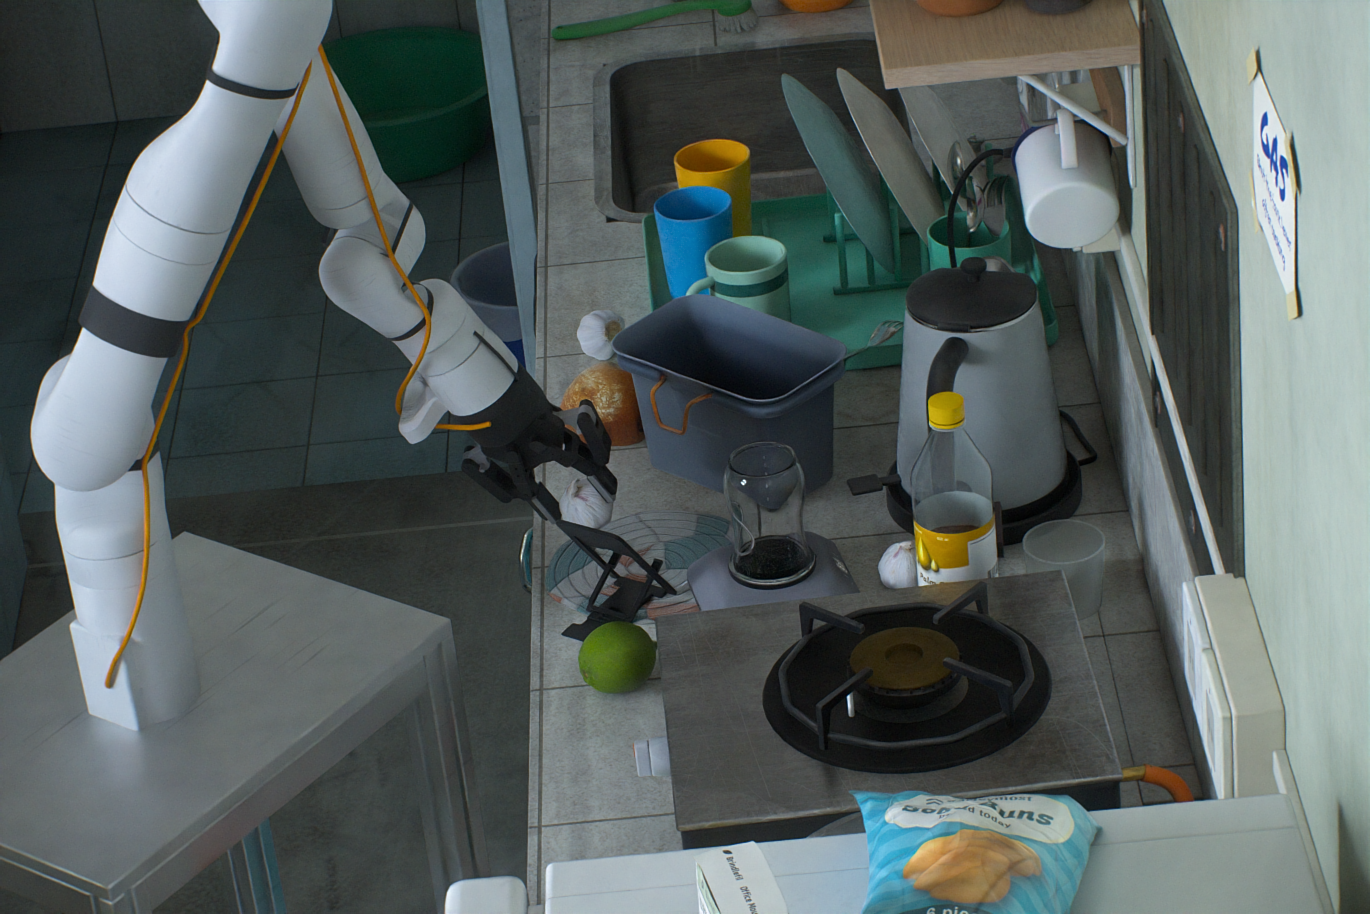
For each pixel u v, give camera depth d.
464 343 3.061
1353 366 2.003
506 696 4.524
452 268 5.559
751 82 4.235
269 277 5.592
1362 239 1.932
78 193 5.923
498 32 4.513
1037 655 2.913
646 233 3.804
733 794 2.794
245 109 2.788
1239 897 2.129
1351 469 2.045
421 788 3.271
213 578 3.288
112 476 2.953
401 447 5.094
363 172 2.914
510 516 4.901
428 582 4.775
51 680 3.166
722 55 4.219
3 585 4.696
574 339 3.645
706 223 3.589
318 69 2.881
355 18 6.067
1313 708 2.289
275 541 4.903
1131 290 3.153
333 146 2.893
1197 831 2.188
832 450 3.336
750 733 2.863
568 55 4.256
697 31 4.281
